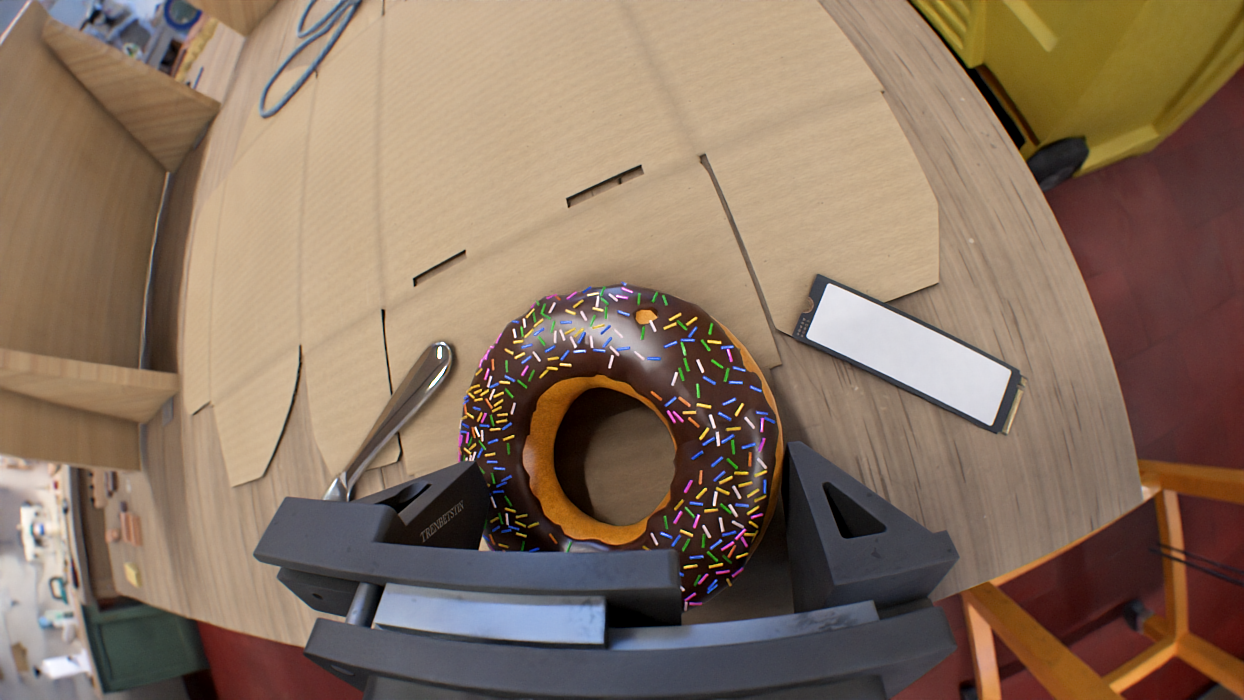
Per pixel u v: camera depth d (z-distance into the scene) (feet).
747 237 0.482
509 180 0.611
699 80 0.531
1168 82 1.200
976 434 0.375
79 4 5.002
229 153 1.129
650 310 0.409
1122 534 1.808
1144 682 1.402
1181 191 1.808
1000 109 2.517
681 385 0.376
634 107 0.558
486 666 0.177
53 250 0.786
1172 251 1.849
